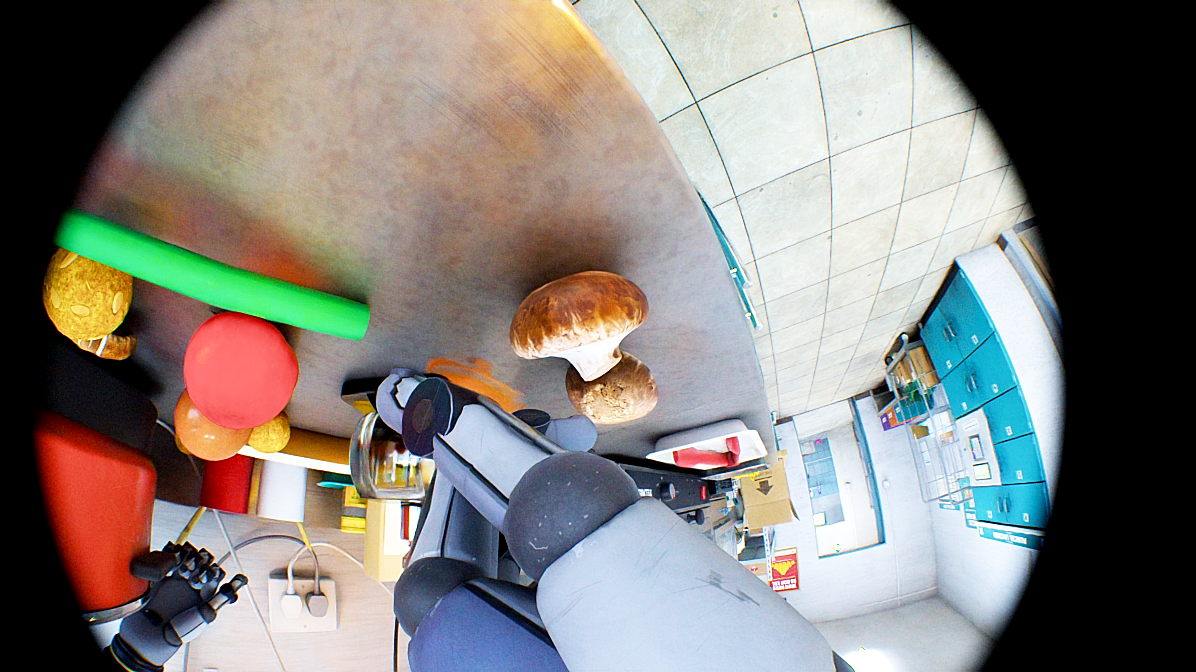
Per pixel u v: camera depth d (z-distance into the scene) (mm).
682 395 231
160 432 240
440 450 55
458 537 52
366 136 55
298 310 86
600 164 70
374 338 138
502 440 54
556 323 86
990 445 769
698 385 214
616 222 88
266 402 102
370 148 58
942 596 1465
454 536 52
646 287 117
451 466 53
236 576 207
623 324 86
